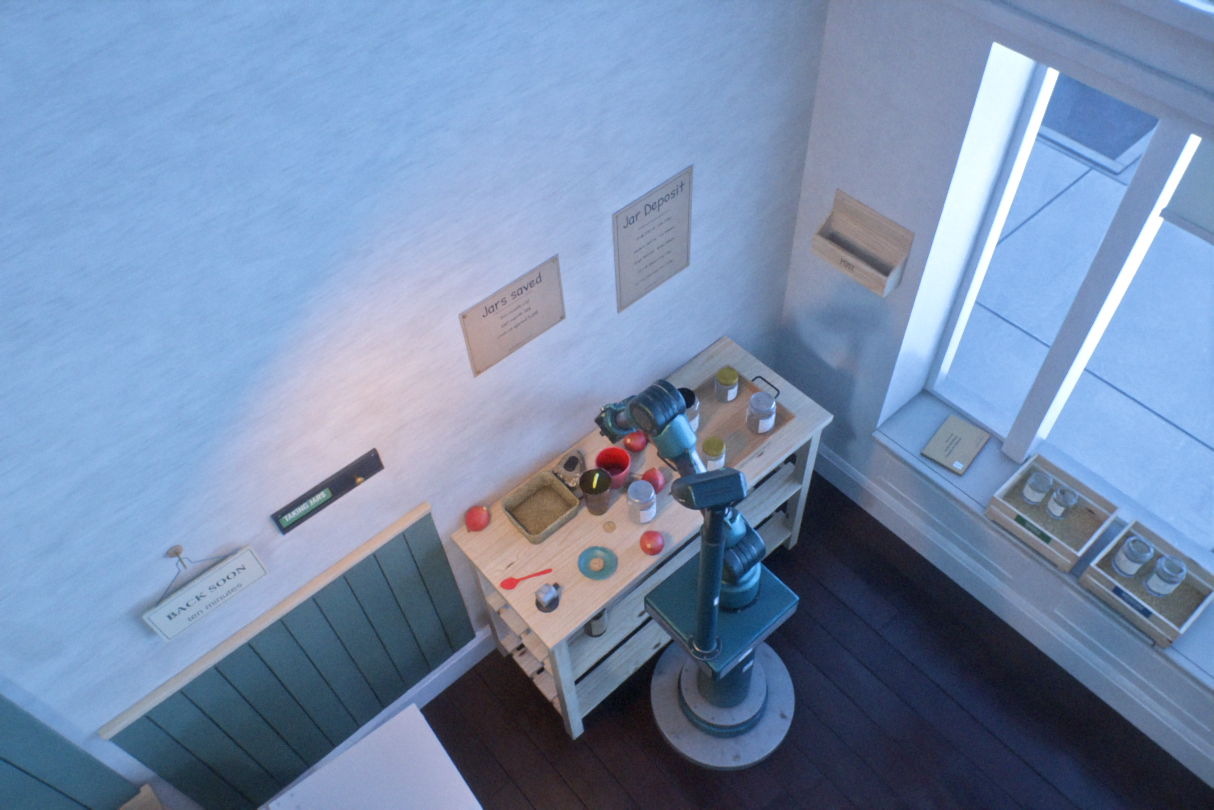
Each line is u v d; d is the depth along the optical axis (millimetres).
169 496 1925
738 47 2302
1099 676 3086
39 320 1515
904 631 3323
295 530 2256
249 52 1488
